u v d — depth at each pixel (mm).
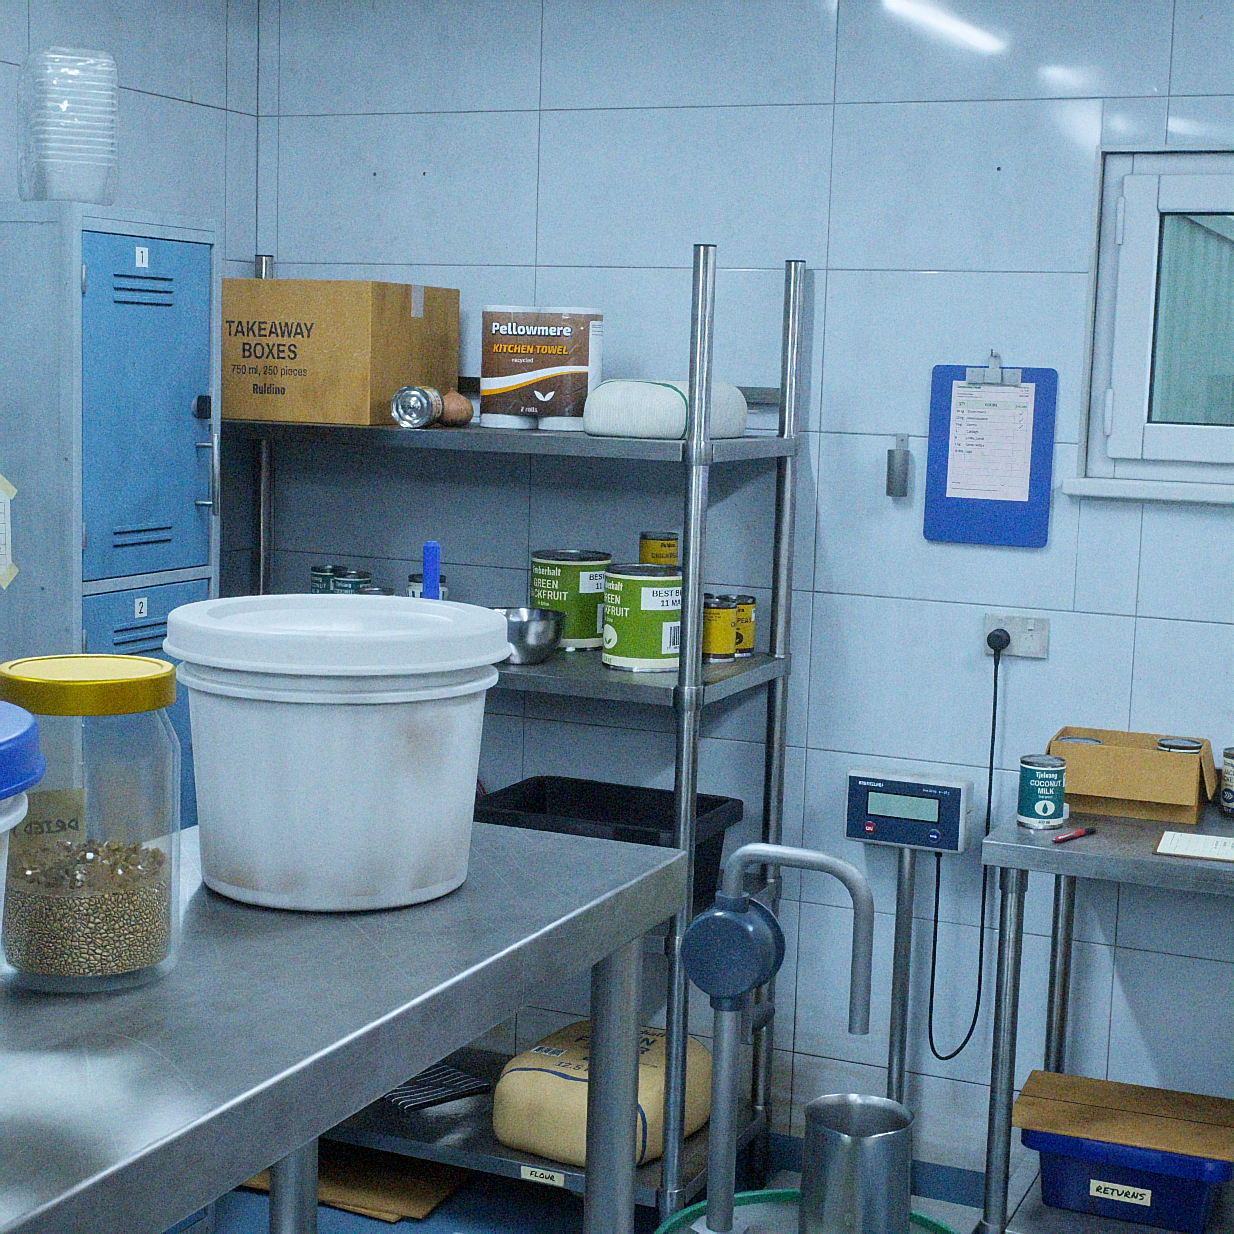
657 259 3909
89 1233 575
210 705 853
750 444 3550
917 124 3680
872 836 3735
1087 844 3207
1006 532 3675
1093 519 3624
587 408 3526
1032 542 3657
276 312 3739
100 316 3097
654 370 3934
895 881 3841
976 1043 3809
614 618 3592
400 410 3628
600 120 3927
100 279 3091
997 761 3738
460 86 4040
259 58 4219
